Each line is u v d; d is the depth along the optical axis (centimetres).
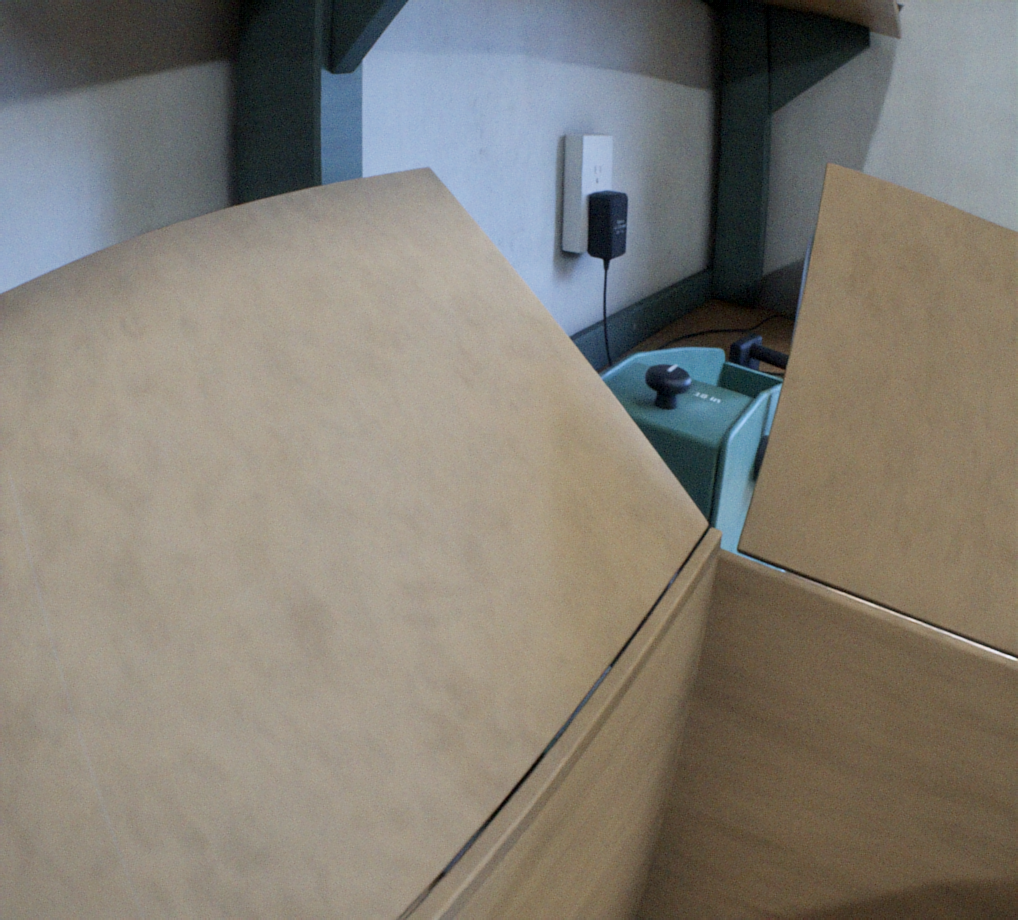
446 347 15.7
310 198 15.8
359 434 13.1
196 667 9.2
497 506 14.1
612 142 78.3
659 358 50.8
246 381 12.2
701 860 21.2
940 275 16.9
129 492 9.8
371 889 8.9
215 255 13.3
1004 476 14.5
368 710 10.4
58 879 6.3
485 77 60.8
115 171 34.5
